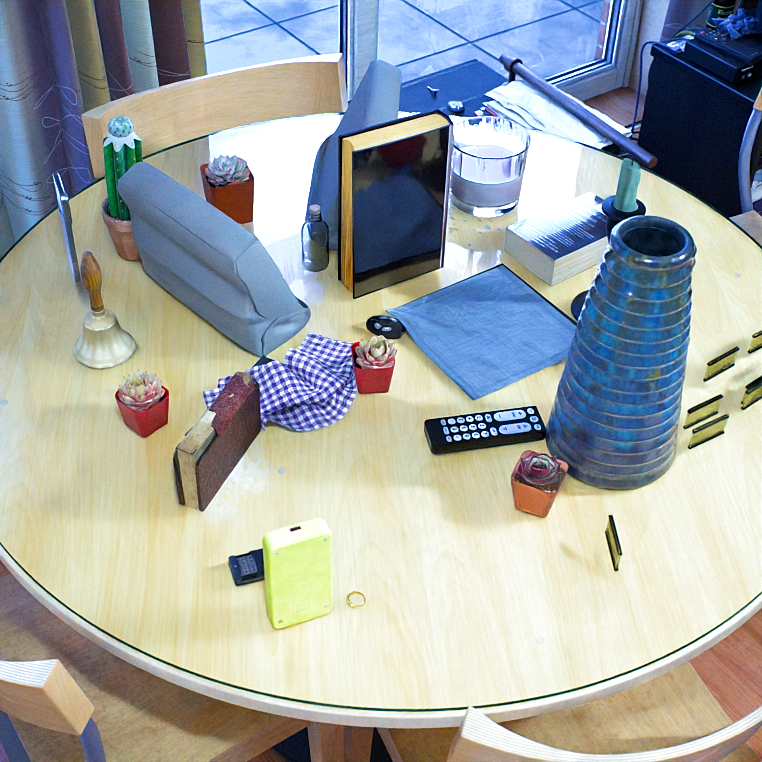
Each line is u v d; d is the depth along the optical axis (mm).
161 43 2322
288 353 1584
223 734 1539
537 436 1512
